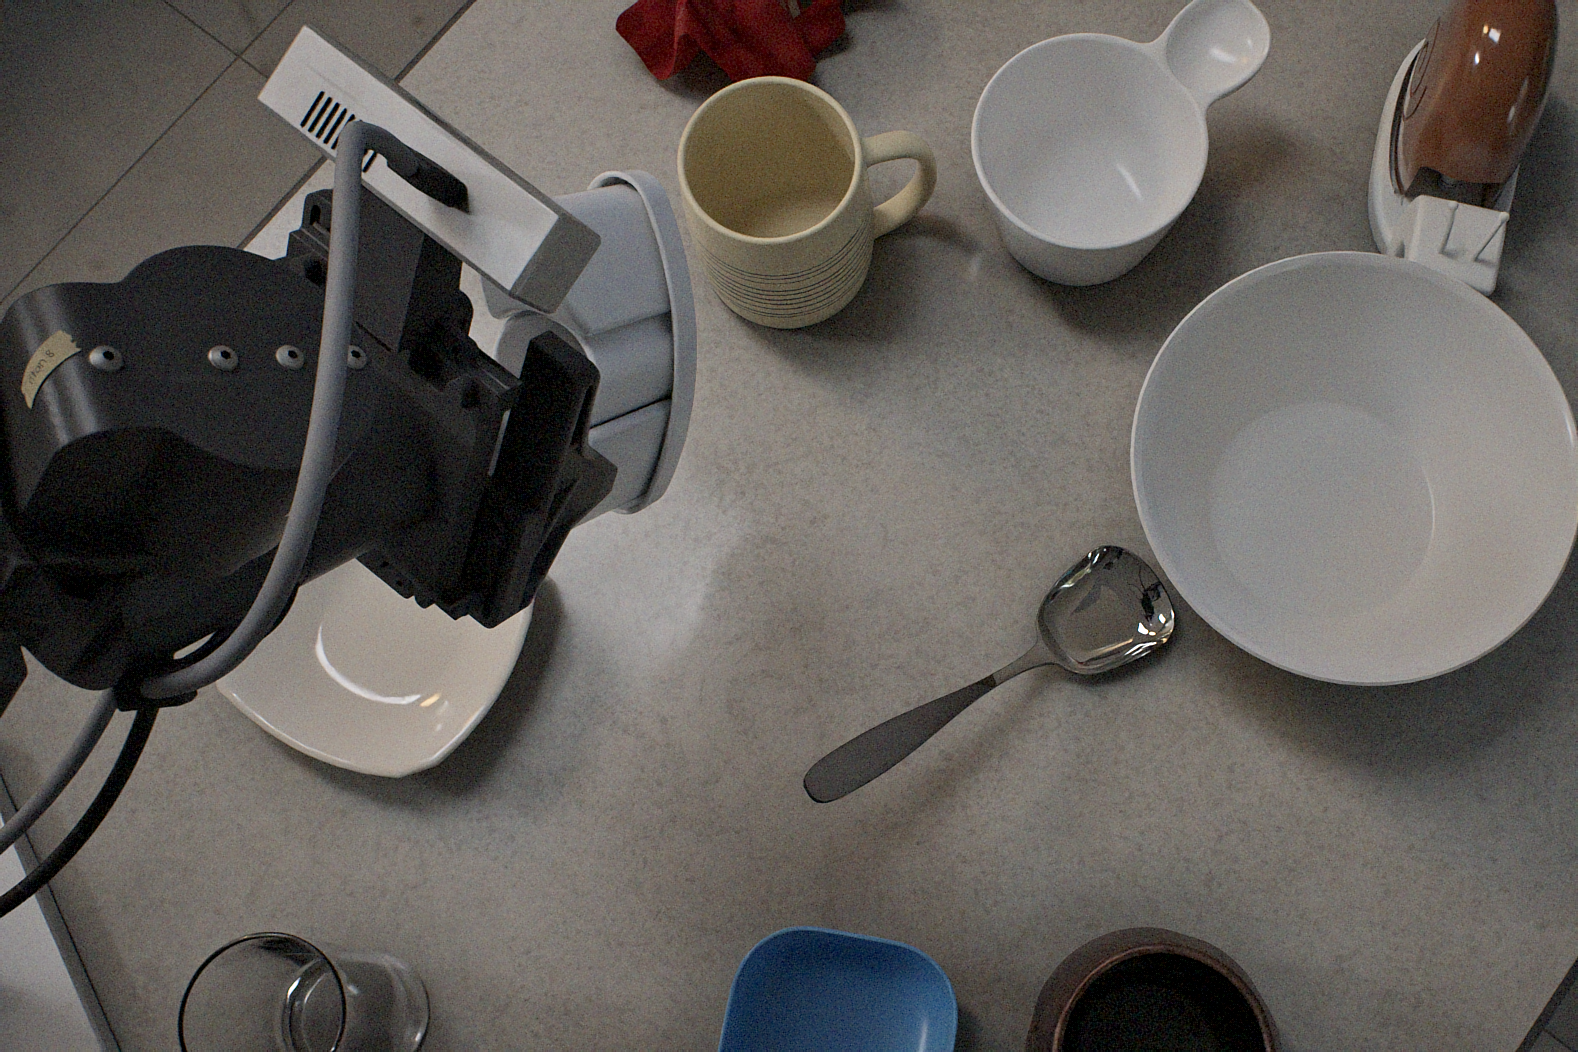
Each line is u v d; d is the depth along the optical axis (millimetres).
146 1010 730
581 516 559
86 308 332
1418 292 740
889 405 799
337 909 741
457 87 835
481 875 745
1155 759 760
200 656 417
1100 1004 728
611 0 848
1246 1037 712
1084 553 783
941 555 782
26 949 721
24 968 720
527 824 751
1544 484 728
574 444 490
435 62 838
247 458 341
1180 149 785
